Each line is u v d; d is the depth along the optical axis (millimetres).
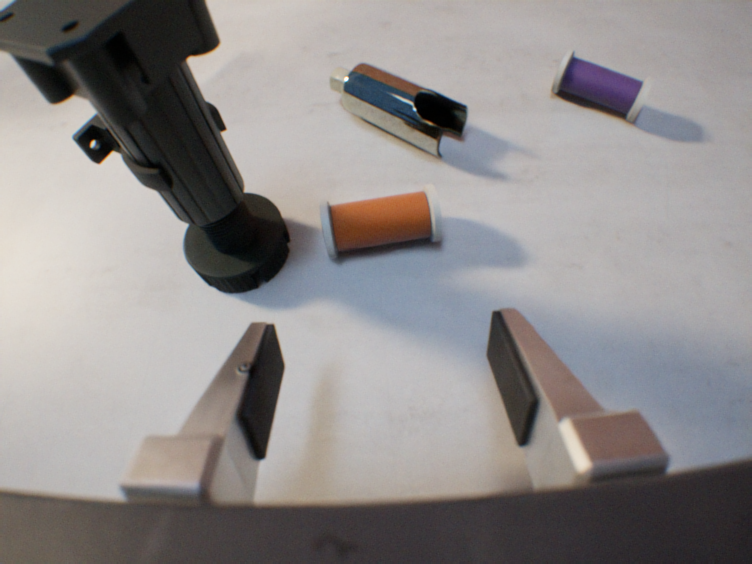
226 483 67
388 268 175
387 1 283
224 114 231
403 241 181
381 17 272
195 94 108
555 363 82
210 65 258
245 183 204
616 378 146
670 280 164
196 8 89
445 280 170
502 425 141
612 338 154
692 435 134
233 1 300
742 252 168
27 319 174
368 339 160
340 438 143
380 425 144
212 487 61
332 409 148
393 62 245
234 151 215
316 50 257
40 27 71
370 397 149
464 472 135
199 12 91
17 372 161
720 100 217
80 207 205
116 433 147
